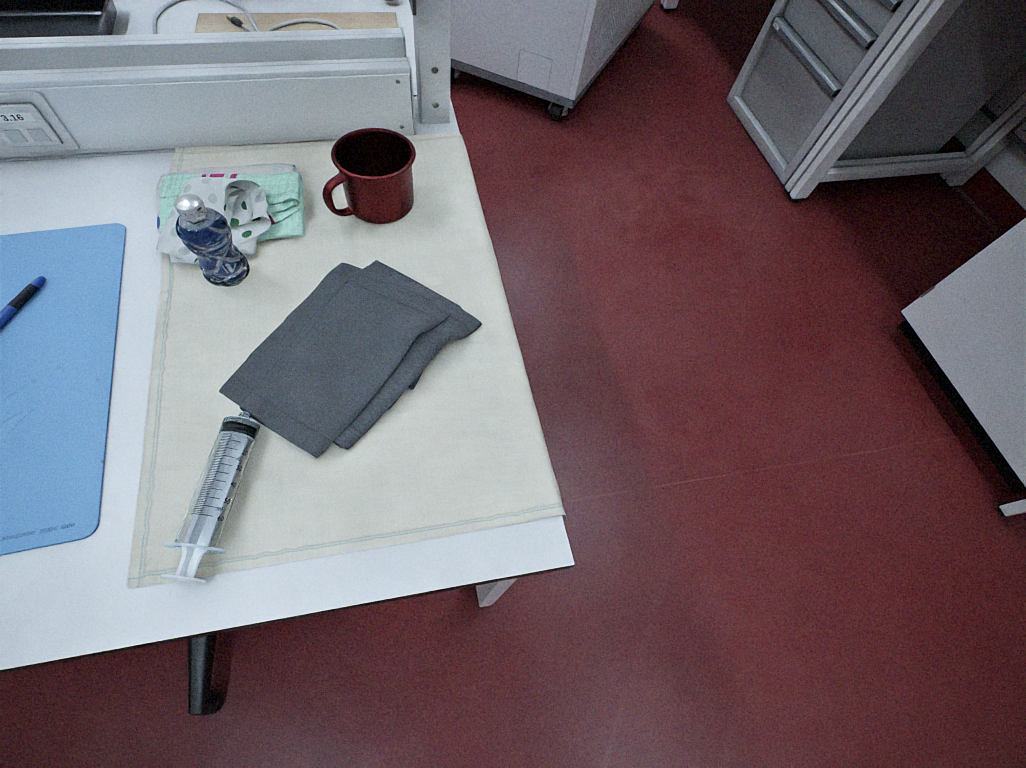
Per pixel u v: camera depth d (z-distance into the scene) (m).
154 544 0.452
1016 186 1.988
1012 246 1.356
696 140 2.207
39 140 0.641
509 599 1.275
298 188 0.637
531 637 1.237
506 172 2.028
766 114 2.163
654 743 1.151
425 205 0.675
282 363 0.535
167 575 0.412
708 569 1.342
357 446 0.508
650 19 2.668
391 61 0.658
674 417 1.552
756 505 1.435
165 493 0.474
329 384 0.523
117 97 0.621
